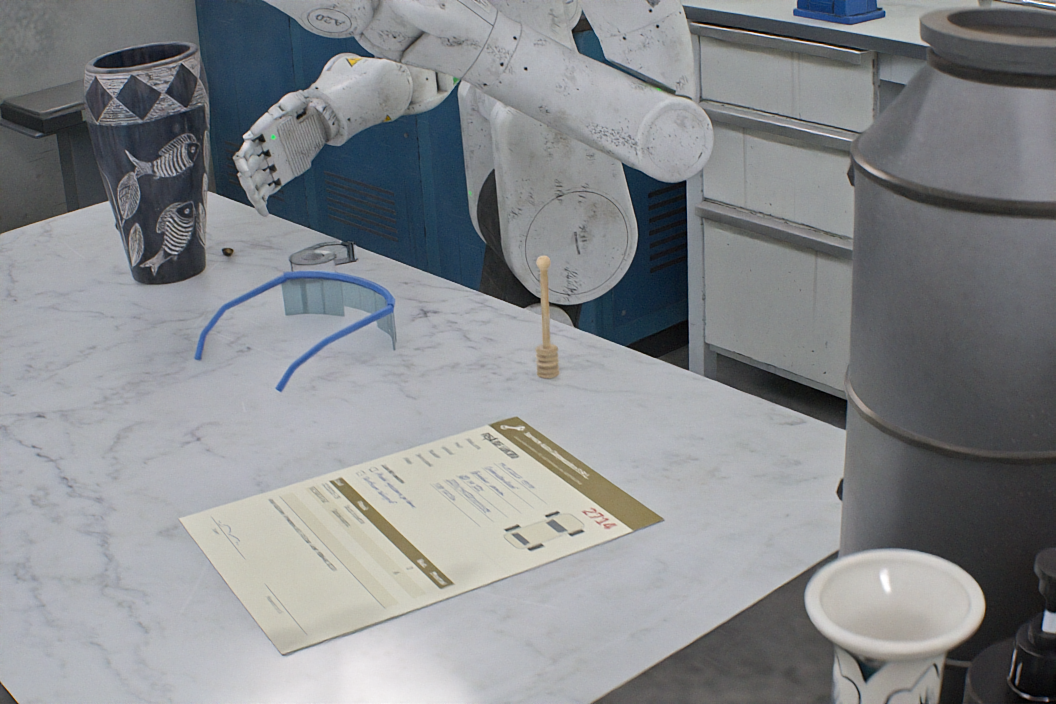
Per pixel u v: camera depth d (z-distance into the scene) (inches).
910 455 27.77
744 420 46.15
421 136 138.06
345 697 33.78
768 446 44.41
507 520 41.11
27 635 36.51
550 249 65.54
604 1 54.63
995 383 26.09
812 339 113.75
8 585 38.88
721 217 115.56
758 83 109.78
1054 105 24.97
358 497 42.81
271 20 152.58
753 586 37.24
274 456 45.66
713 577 37.79
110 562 39.96
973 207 24.93
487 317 55.38
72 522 42.18
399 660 35.13
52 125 144.39
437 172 137.64
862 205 27.66
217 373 51.94
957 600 18.04
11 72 157.84
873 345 28.06
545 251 65.50
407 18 51.87
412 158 140.10
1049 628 21.87
